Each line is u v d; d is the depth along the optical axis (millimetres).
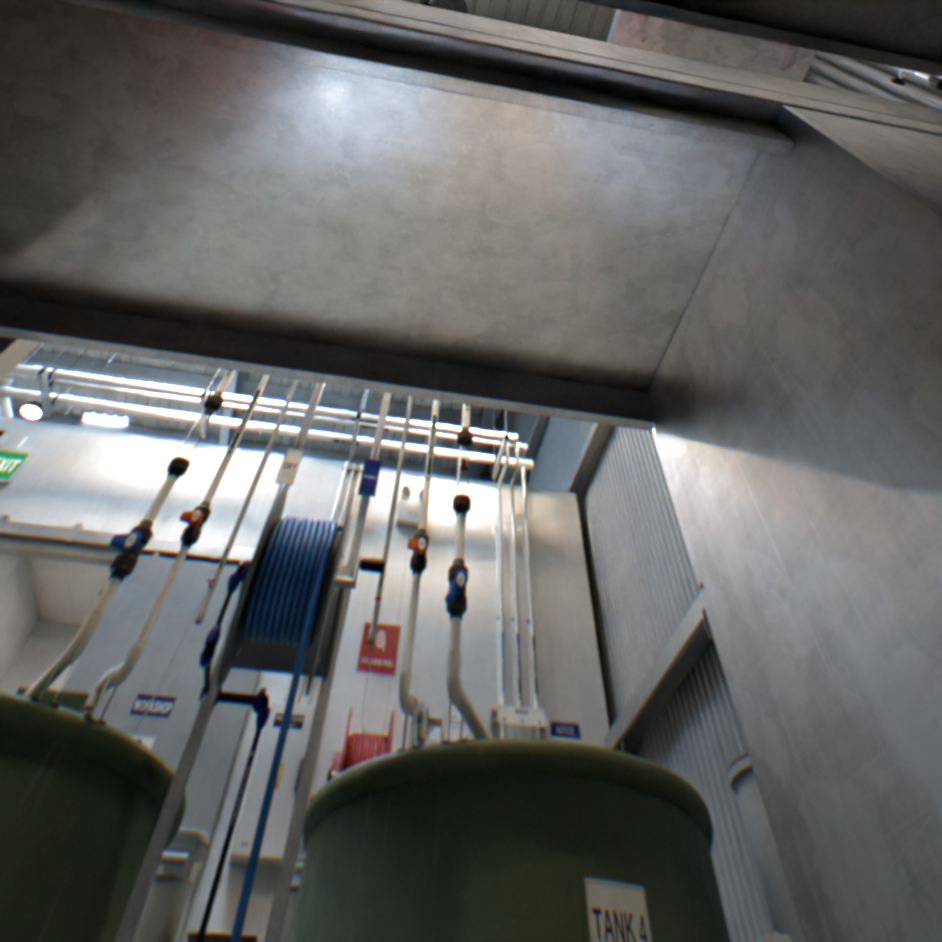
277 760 1061
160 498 1548
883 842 313
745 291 548
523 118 559
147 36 525
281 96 550
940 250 351
